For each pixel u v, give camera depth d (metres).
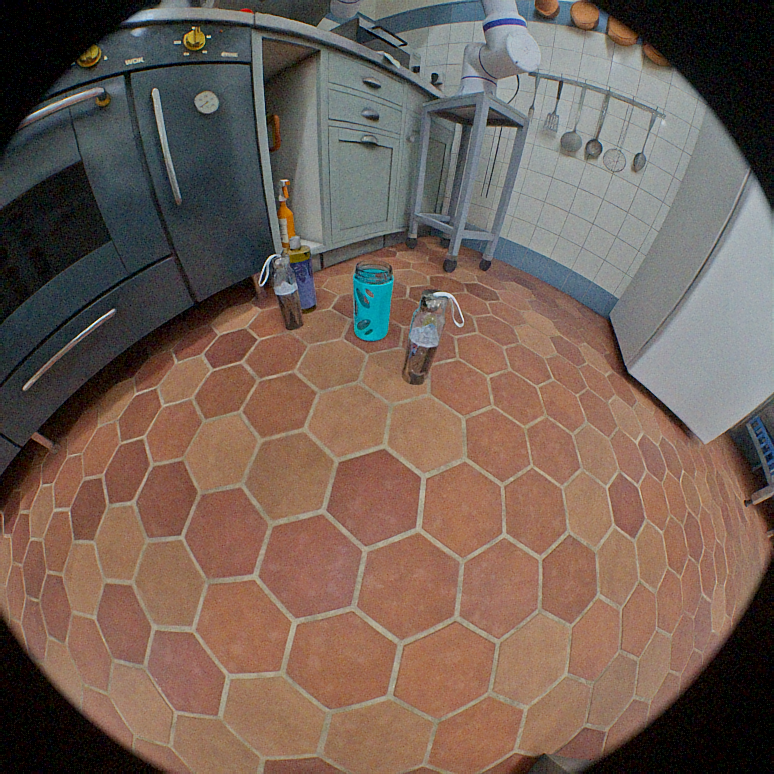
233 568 0.259
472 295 0.832
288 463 0.386
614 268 0.735
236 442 0.402
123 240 0.264
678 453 0.366
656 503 0.286
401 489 0.368
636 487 0.327
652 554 0.211
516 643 0.185
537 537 0.300
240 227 0.478
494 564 0.279
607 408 0.492
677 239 0.311
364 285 0.473
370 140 0.568
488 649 0.187
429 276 0.911
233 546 0.282
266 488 0.353
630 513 0.291
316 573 0.273
